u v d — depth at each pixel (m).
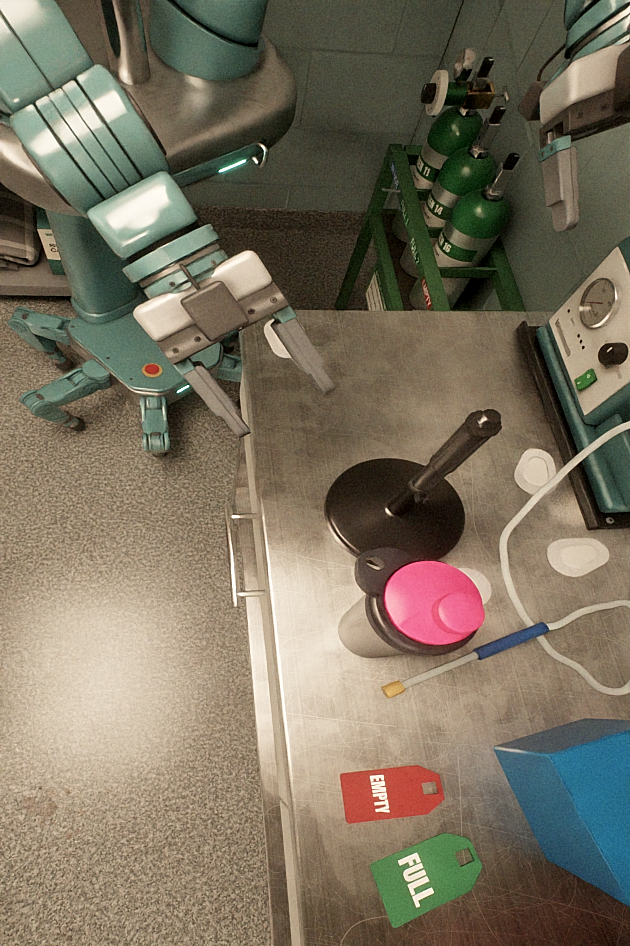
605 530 0.804
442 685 0.688
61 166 0.375
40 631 1.498
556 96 0.563
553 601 0.750
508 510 0.798
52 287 1.843
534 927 0.606
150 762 1.404
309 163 1.950
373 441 0.819
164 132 0.886
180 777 1.399
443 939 0.591
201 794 1.389
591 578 0.770
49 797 1.353
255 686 1.294
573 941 0.608
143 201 0.393
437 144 1.371
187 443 1.778
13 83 0.383
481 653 0.689
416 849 0.613
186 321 0.430
